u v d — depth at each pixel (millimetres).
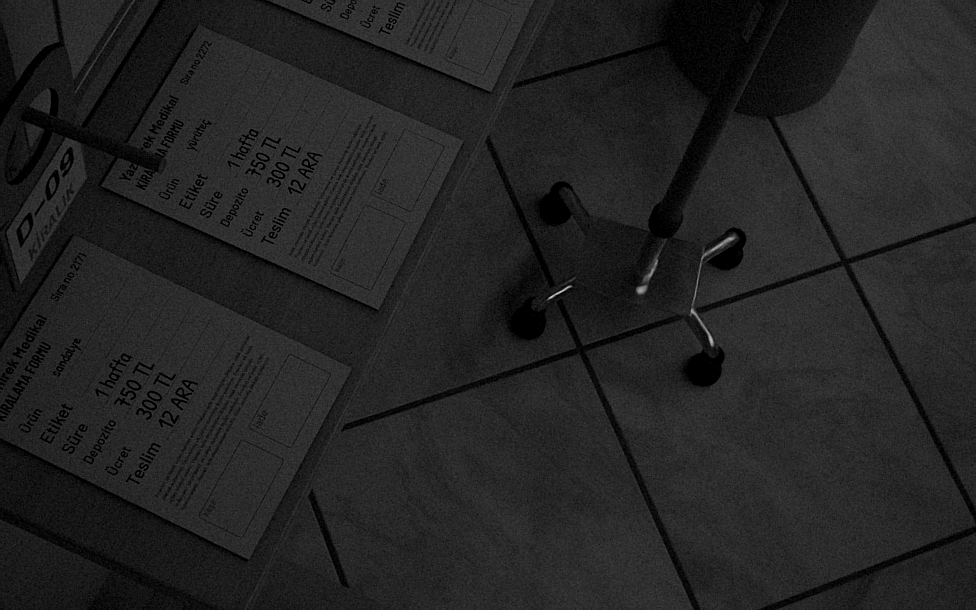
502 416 1802
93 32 775
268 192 867
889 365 1882
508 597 1724
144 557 786
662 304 1804
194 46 896
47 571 1213
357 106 893
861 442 1840
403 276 859
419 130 892
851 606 1764
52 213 704
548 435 1800
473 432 1791
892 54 2050
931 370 1886
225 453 808
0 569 1090
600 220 1835
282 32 908
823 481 1817
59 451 799
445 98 904
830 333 1889
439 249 1872
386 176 879
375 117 892
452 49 914
